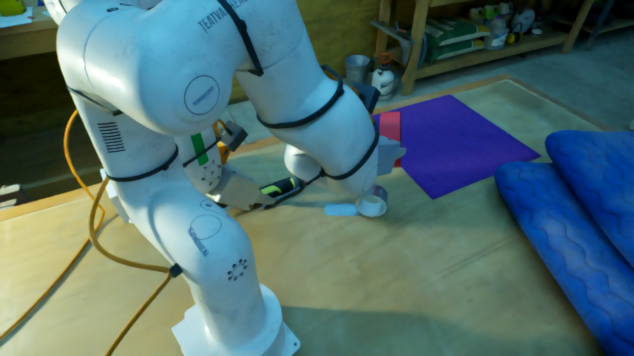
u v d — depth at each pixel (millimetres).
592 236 601
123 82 220
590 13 3698
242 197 631
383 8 2911
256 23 251
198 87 231
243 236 372
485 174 831
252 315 435
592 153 669
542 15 3449
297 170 440
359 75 3026
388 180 819
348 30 2982
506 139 937
